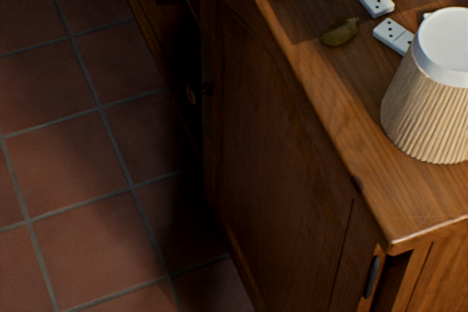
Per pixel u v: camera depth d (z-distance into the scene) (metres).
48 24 2.023
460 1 0.968
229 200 1.488
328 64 0.921
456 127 0.824
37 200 1.785
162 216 1.770
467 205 0.836
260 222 1.335
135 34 2.012
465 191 0.844
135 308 1.668
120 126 1.881
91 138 1.864
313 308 1.212
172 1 1.920
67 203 1.783
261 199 1.288
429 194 0.842
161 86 1.937
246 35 1.124
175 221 1.765
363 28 0.947
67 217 1.766
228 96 1.284
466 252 0.938
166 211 1.776
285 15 0.954
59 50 1.985
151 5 1.913
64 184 1.805
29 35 2.006
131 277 1.701
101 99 1.917
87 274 1.703
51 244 1.735
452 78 0.782
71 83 1.938
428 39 0.797
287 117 1.056
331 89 0.904
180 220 1.766
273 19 0.951
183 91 1.796
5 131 1.870
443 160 0.856
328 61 0.923
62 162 1.833
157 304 1.673
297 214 1.141
